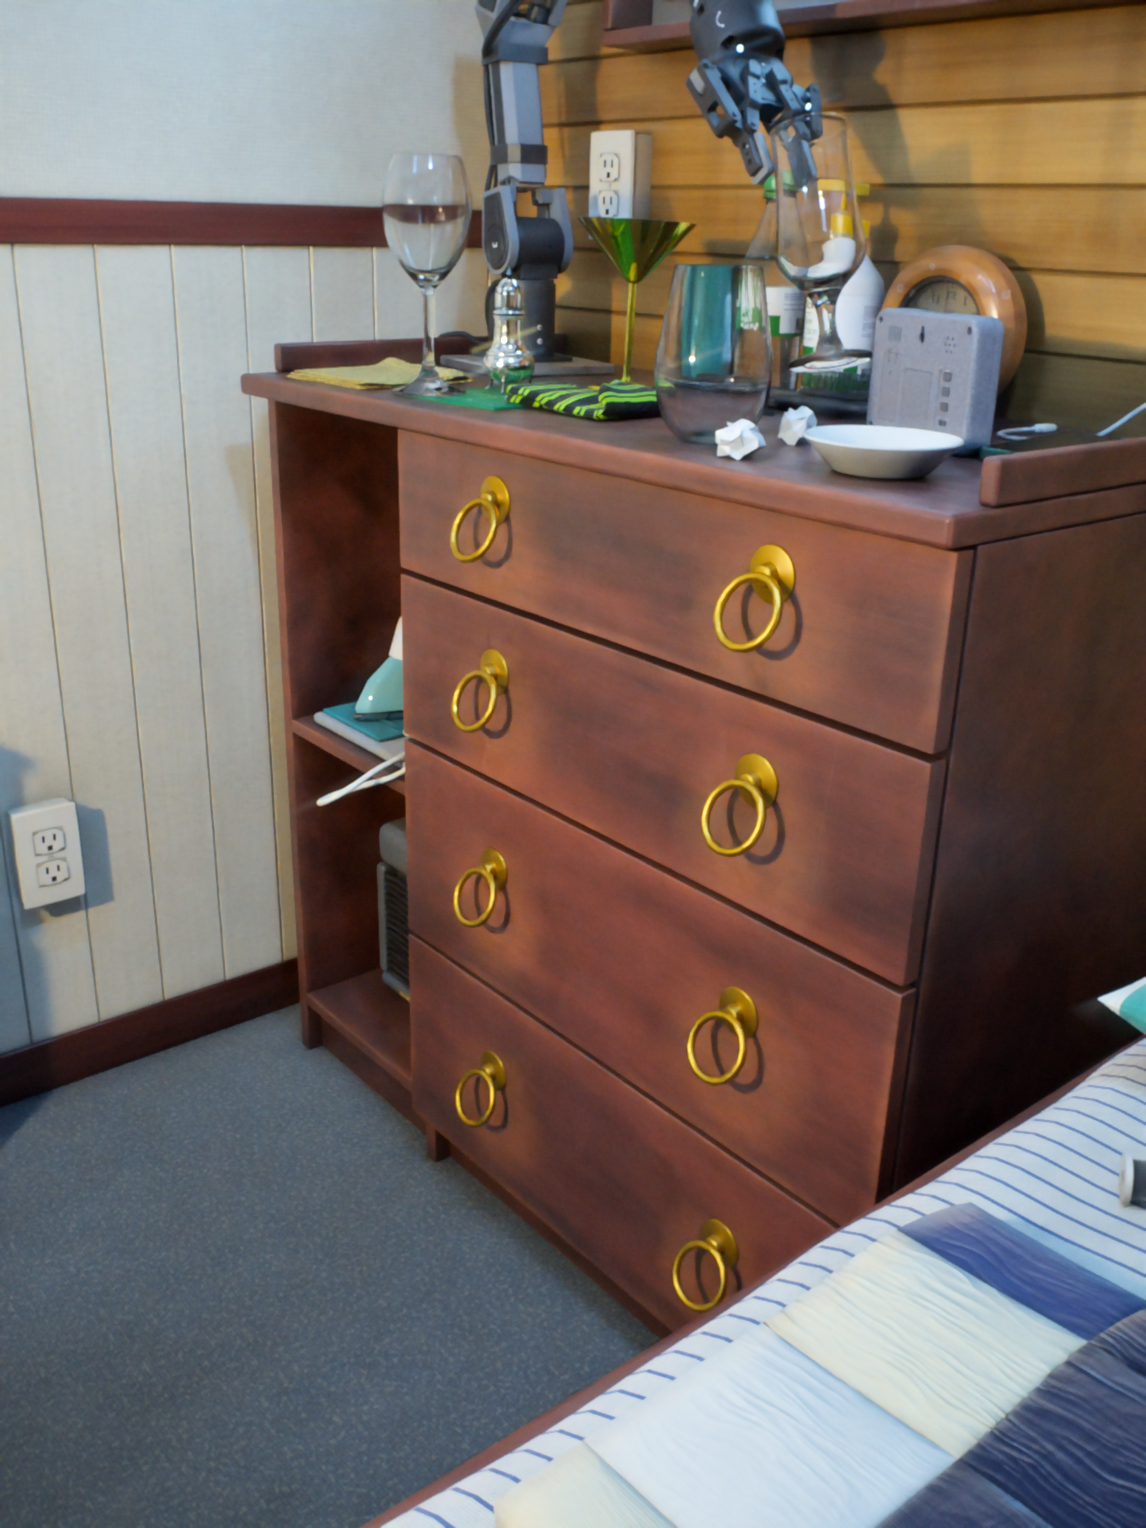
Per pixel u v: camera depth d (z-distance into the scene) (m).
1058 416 1.230
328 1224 1.477
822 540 0.913
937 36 1.240
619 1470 0.528
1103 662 0.984
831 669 0.931
